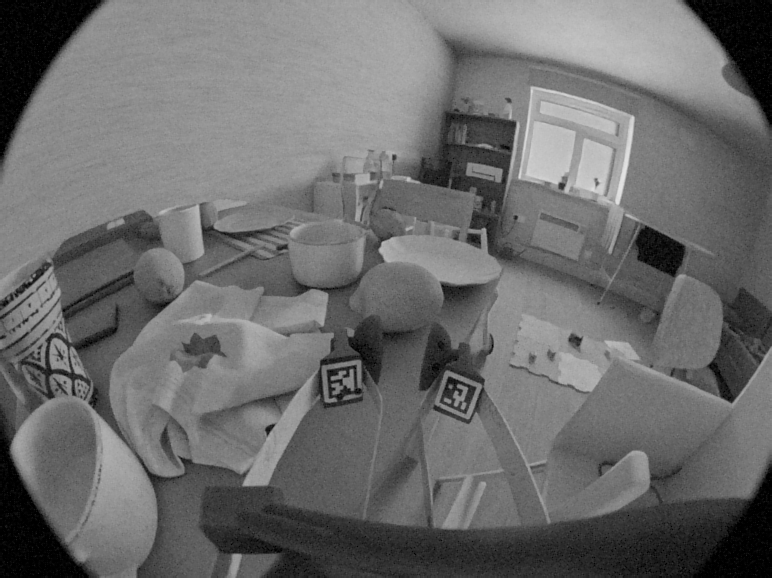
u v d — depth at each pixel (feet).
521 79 6.609
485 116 7.170
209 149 2.570
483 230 4.750
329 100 3.912
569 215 7.936
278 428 0.228
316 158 4.308
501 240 9.676
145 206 2.096
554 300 6.638
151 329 0.653
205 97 2.136
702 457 0.519
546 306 6.280
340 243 1.021
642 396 0.774
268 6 1.926
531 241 8.867
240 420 0.499
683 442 0.655
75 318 0.637
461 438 3.012
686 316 1.816
